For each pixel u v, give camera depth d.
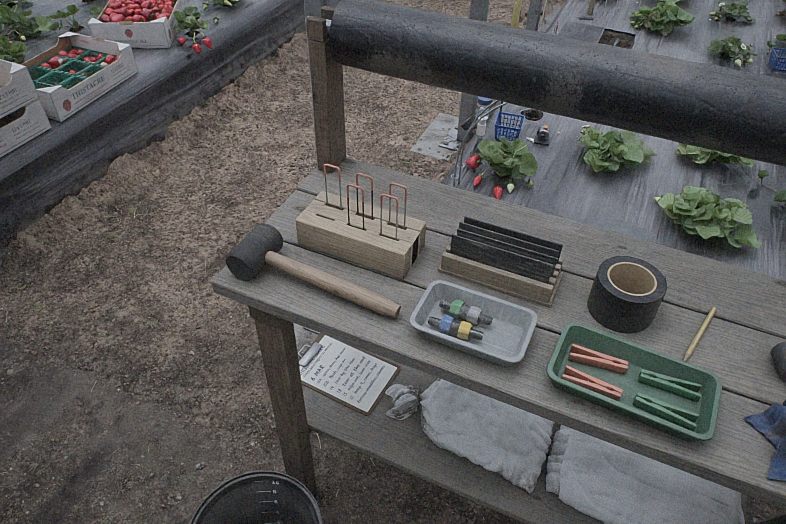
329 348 1.594
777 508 1.623
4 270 2.197
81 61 2.630
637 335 1.027
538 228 1.225
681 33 3.100
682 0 3.423
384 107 3.107
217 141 2.856
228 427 1.766
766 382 0.962
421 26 1.046
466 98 2.710
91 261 2.256
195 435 1.754
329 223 1.134
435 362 0.981
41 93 2.331
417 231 1.125
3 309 2.084
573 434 1.344
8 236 2.221
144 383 1.872
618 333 1.030
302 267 1.079
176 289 2.160
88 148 2.476
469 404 1.374
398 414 1.452
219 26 3.086
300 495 1.395
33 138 2.318
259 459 1.703
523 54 0.990
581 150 2.310
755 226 1.996
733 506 1.227
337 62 1.151
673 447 0.877
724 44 2.879
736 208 1.936
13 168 2.227
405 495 1.633
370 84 3.275
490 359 0.974
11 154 2.244
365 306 1.044
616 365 0.957
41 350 1.967
